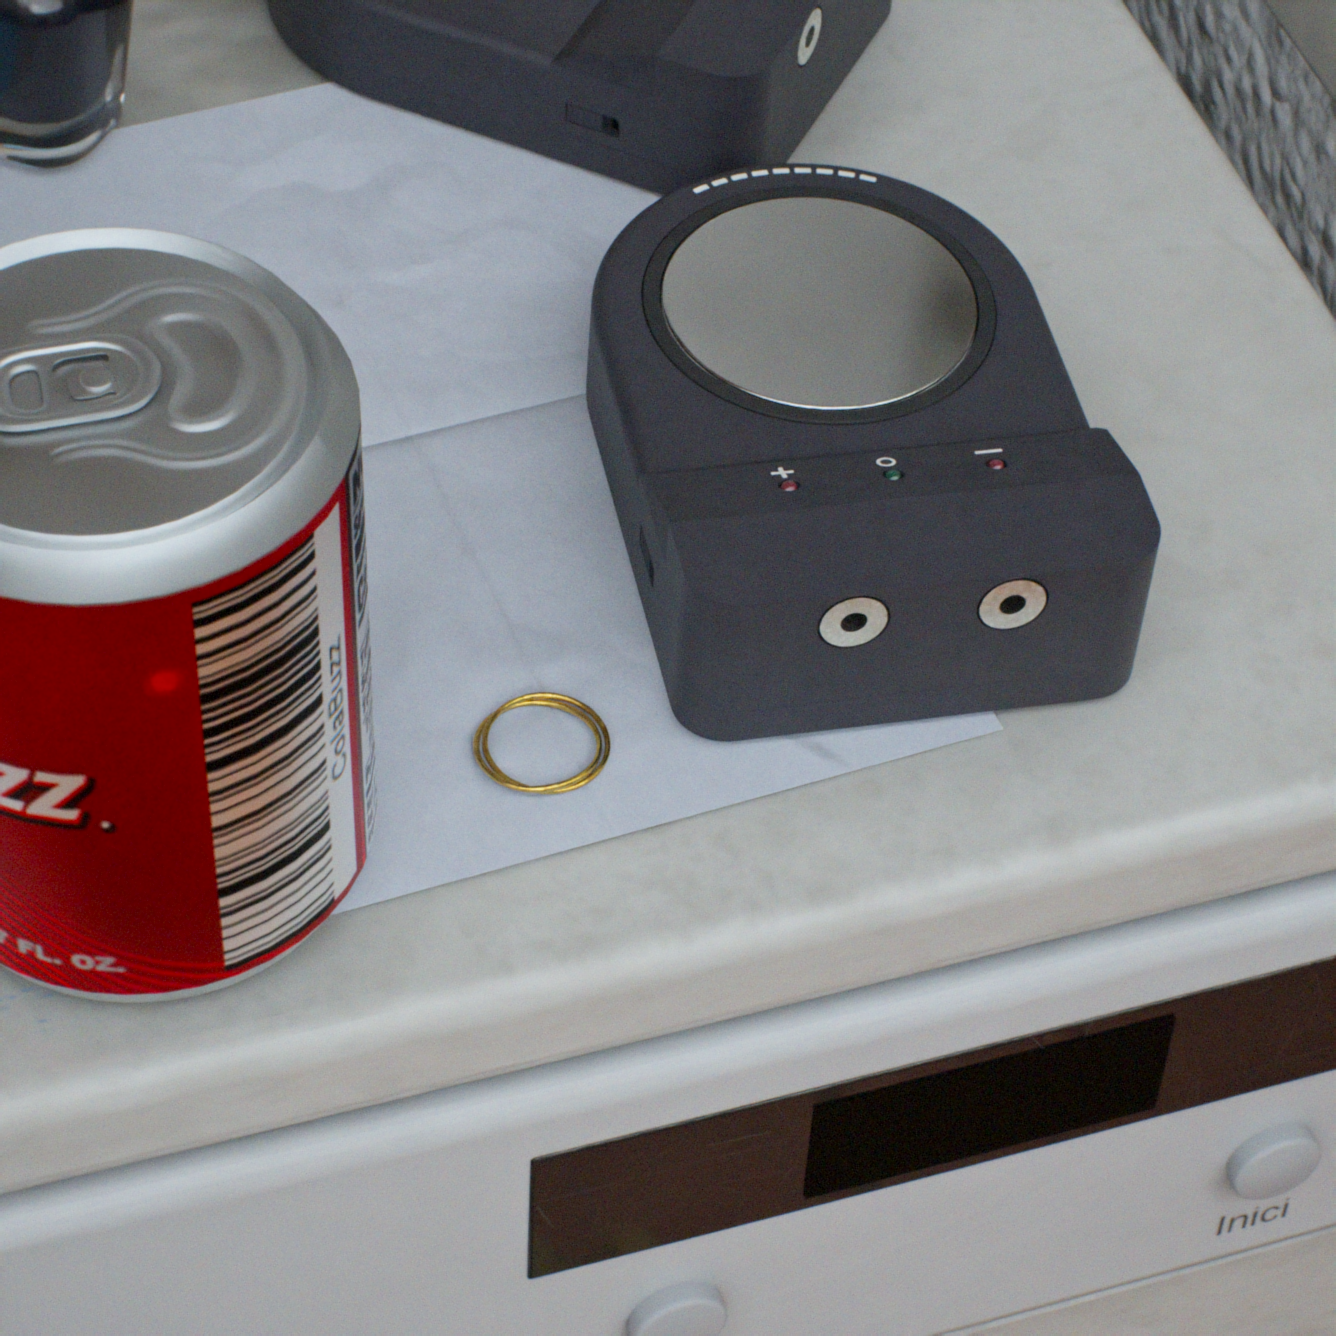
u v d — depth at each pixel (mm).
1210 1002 605
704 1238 607
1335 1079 636
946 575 564
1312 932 602
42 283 510
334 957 551
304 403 496
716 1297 616
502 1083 568
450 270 650
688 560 563
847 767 579
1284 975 607
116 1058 538
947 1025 586
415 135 674
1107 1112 618
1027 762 583
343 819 538
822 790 577
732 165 654
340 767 530
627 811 571
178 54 687
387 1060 550
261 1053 542
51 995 544
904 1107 597
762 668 568
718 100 644
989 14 706
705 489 577
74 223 654
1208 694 594
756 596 559
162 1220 556
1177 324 651
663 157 658
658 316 610
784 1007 580
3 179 661
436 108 673
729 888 563
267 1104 548
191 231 654
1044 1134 616
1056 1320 671
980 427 598
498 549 607
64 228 653
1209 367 644
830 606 561
